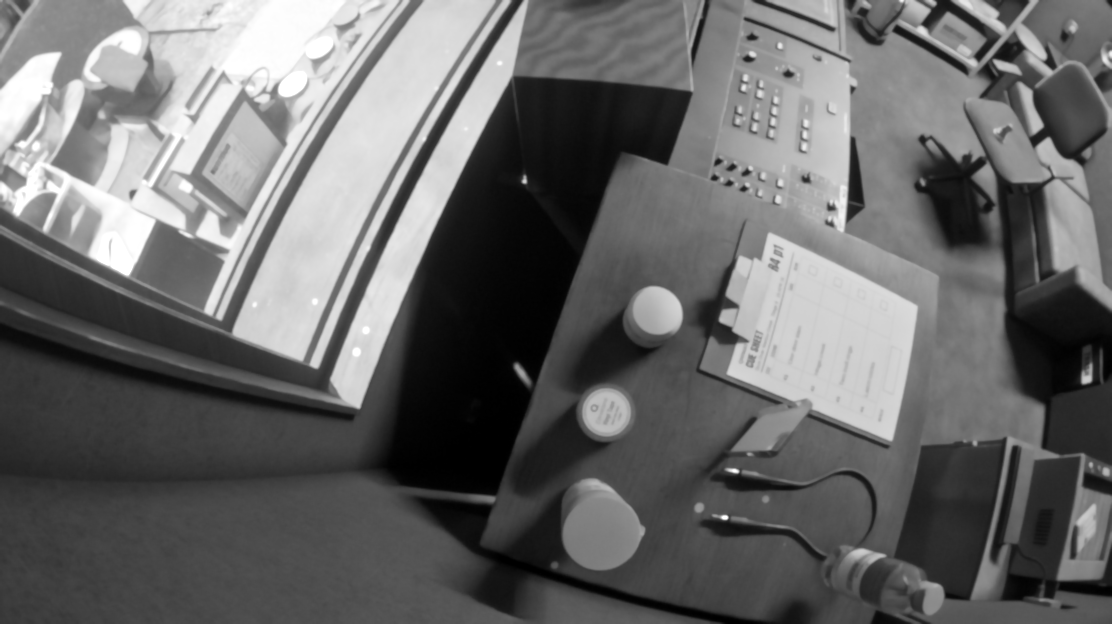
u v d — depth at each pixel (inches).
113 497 8.86
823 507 21.55
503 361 68.09
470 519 28.65
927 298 24.63
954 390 66.04
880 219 74.64
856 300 24.40
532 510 21.79
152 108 84.84
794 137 42.11
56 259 8.30
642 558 21.11
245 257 27.73
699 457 22.43
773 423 20.17
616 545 14.34
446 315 38.90
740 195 26.28
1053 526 28.94
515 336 69.06
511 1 33.88
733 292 23.61
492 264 47.95
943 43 83.72
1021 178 56.00
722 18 42.83
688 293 24.67
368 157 30.93
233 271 27.76
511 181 37.89
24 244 6.52
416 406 38.17
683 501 21.86
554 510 21.80
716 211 25.98
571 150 30.49
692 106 39.32
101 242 42.68
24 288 6.62
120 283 17.56
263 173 32.54
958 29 77.34
